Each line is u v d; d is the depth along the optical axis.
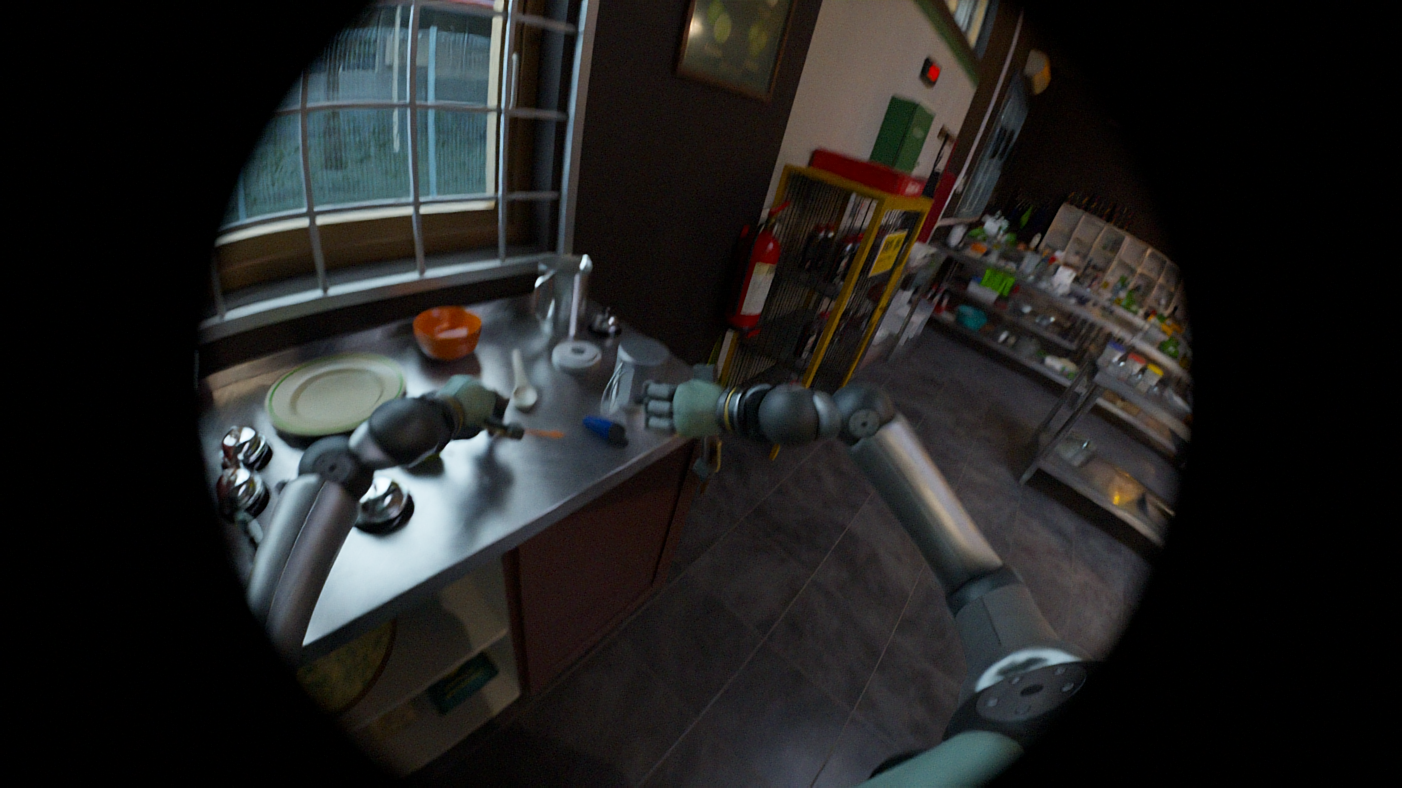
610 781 0.955
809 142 1.663
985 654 0.304
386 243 0.824
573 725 1.046
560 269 0.996
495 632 0.789
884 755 1.111
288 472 0.535
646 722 1.092
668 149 1.155
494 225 1.000
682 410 0.543
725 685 1.218
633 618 1.332
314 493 0.362
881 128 2.078
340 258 0.769
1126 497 2.143
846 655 1.364
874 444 0.464
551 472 0.657
